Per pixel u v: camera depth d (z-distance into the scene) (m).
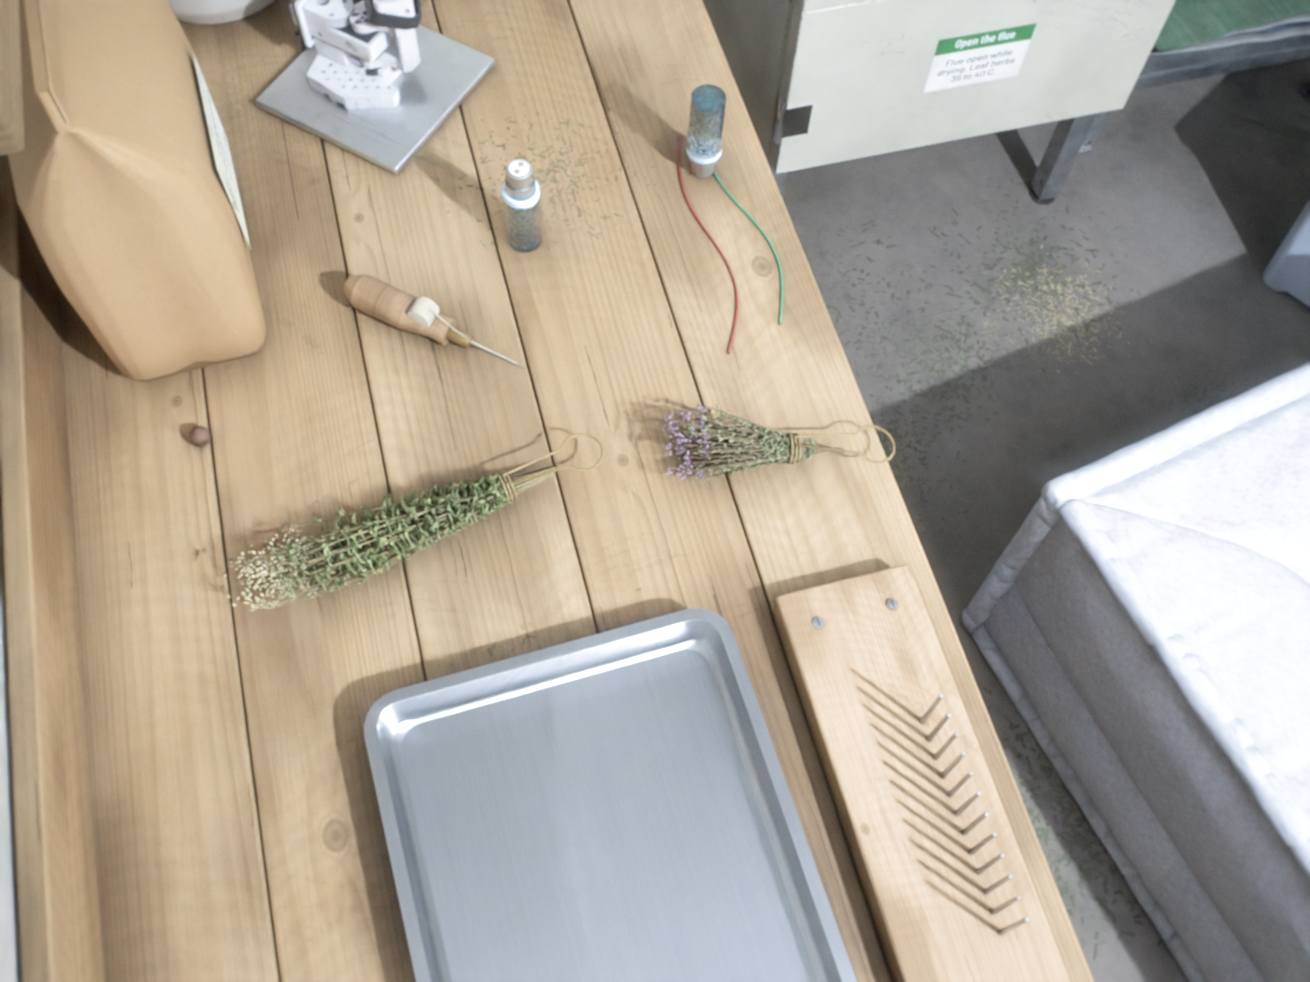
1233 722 1.369
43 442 0.965
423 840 0.886
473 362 1.074
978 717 0.941
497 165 1.175
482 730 0.924
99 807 0.894
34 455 0.938
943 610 0.980
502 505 1.005
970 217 2.259
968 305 2.170
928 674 0.931
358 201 1.151
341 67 1.194
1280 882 1.367
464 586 0.979
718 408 1.007
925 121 1.873
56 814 0.822
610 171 1.175
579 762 0.915
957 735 0.847
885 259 2.211
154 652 0.948
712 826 0.896
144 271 0.929
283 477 1.019
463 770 0.910
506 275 1.118
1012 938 0.846
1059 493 1.496
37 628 0.865
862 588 0.961
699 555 0.997
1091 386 2.100
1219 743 1.374
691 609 0.943
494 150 1.184
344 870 0.879
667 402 1.061
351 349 1.078
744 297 1.112
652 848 0.888
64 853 0.820
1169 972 1.675
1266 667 1.400
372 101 1.183
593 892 0.873
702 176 1.170
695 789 0.908
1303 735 1.368
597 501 1.017
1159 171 2.322
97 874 0.872
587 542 1.000
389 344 1.080
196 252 0.924
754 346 1.089
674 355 1.083
